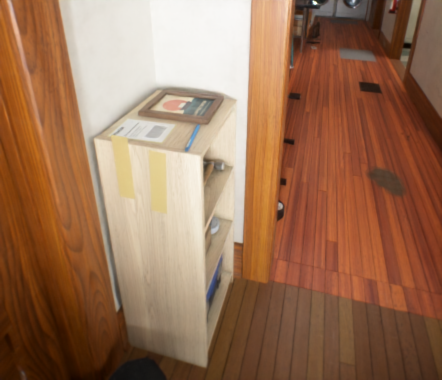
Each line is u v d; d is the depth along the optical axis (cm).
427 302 140.1
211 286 123.8
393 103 332.4
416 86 333.5
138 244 99.0
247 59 110.9
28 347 86.8
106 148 87.5
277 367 116.3
